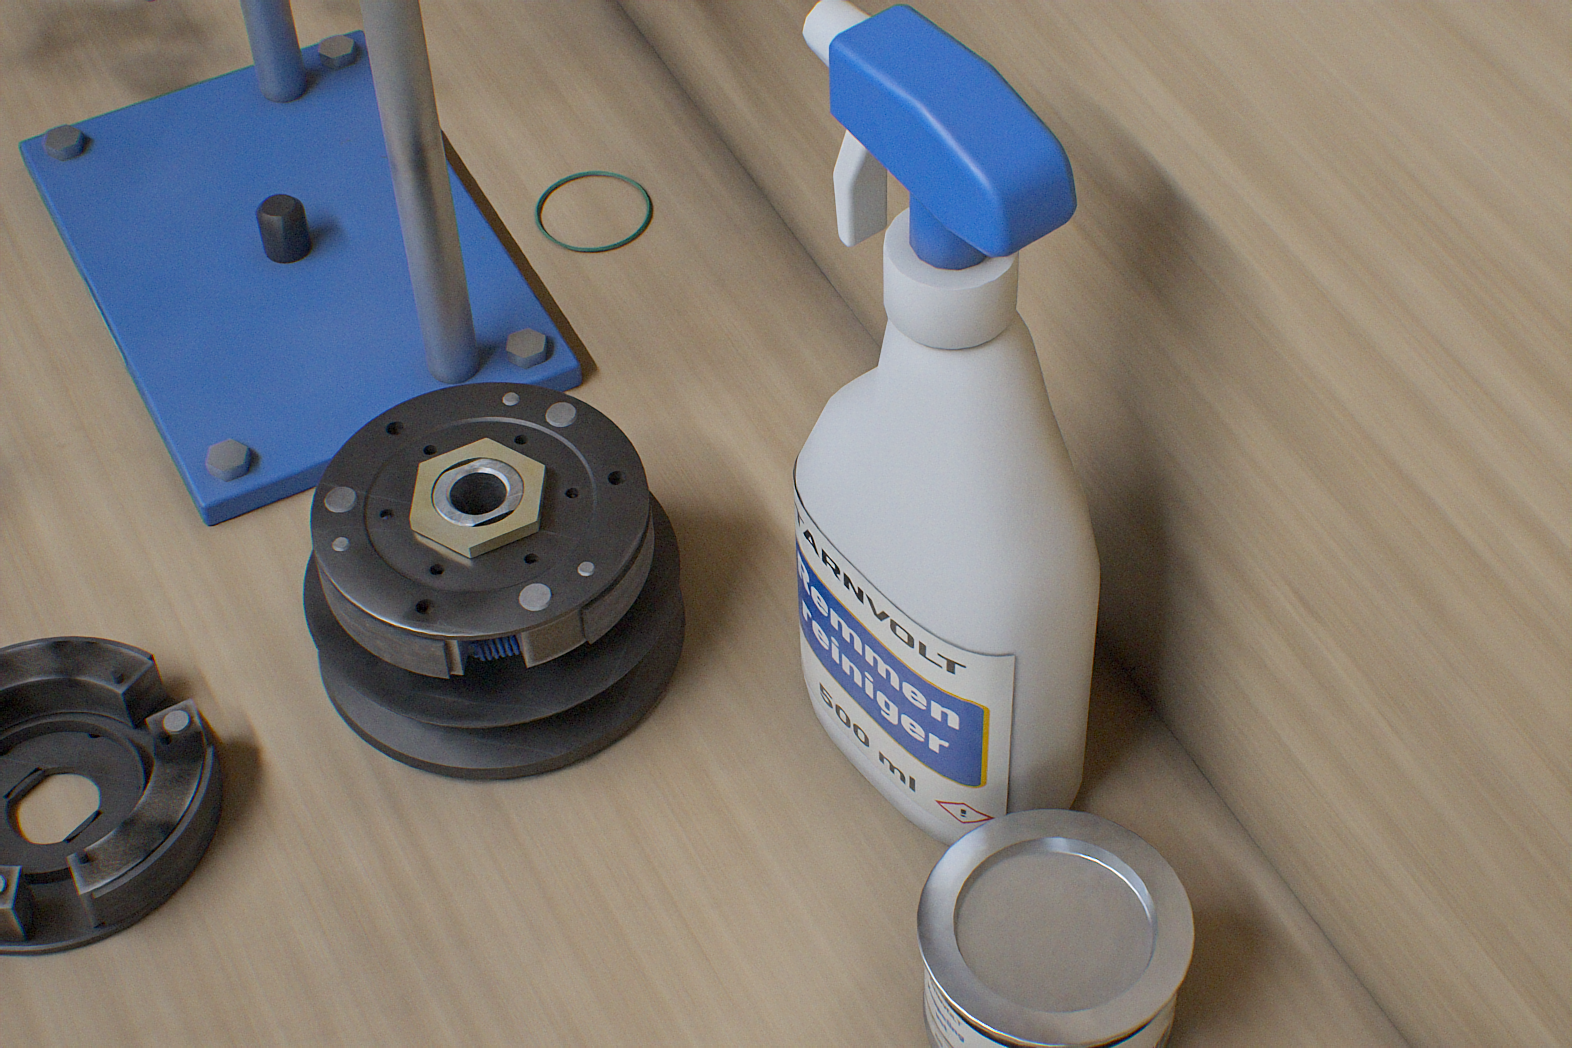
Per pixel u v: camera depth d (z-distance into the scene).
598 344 0.973
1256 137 0.665
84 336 0.978
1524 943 0.696
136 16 1.096
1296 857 0.806
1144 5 0.692
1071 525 0.737
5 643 0.886
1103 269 0.774
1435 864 0.725
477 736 0.847
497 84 1.067
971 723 0.772
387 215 1.001
